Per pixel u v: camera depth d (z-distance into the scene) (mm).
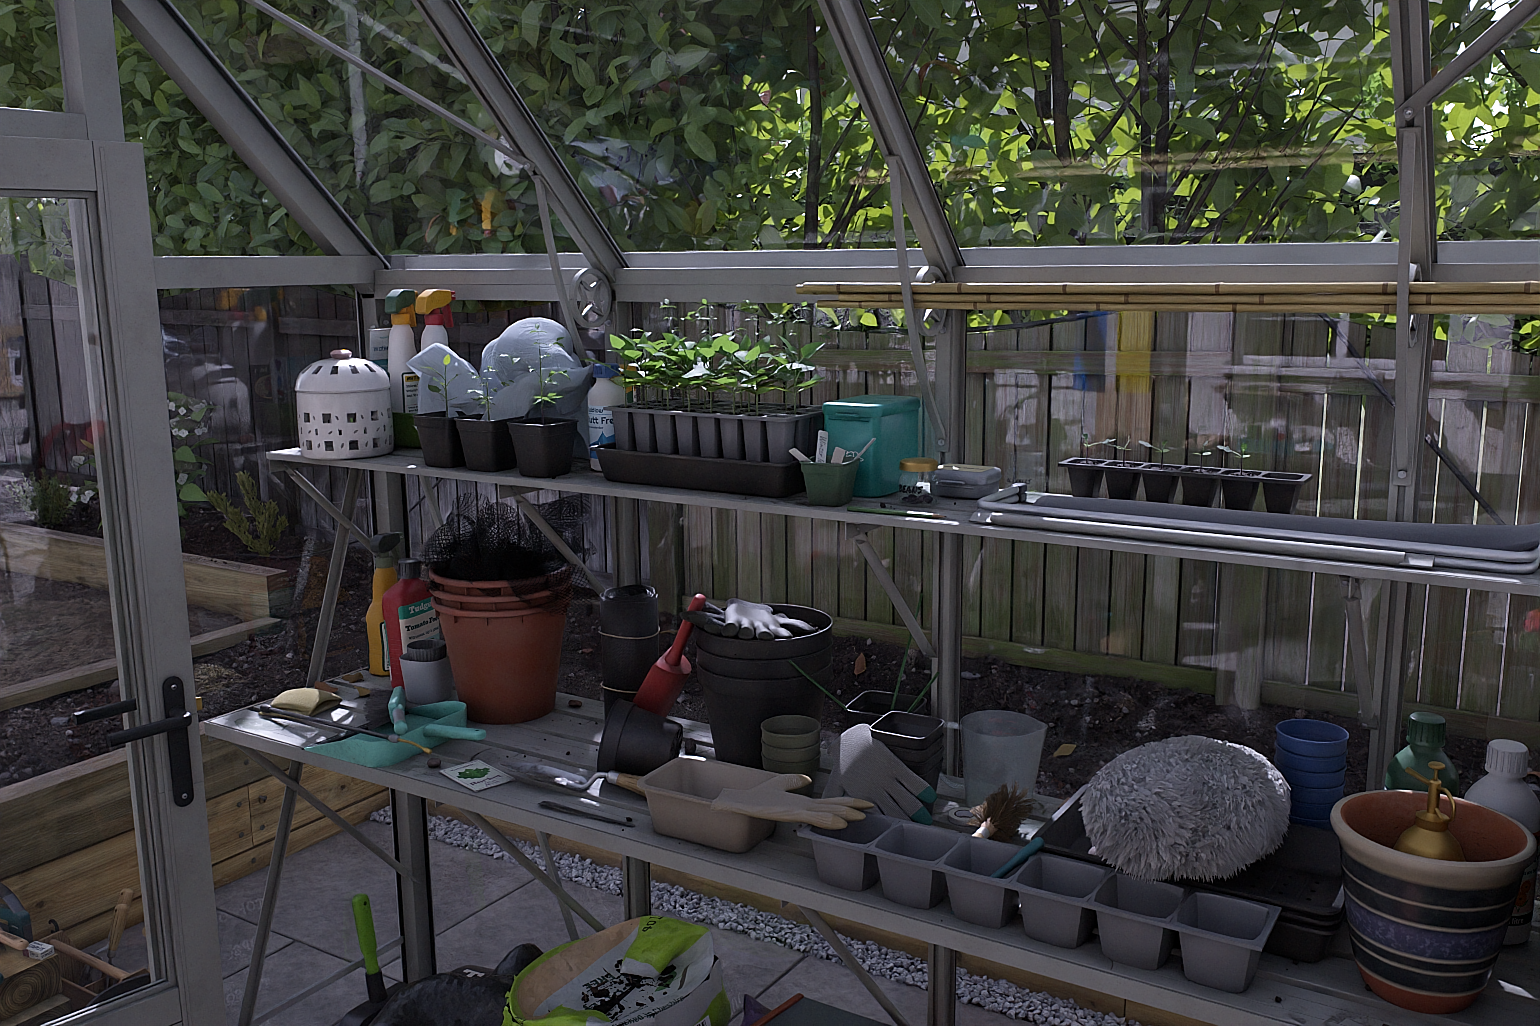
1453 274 1679
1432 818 1483
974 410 4036
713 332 4496
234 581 5152
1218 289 1711
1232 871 1593
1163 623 3830
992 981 3318
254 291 5654
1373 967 1496
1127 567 3862
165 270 2323
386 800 4433
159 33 2278
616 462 2123
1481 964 1448
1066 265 2084
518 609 2361
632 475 2115
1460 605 3407
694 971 2353
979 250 2158
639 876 2622
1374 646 3534
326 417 2535
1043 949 1625
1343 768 1809
